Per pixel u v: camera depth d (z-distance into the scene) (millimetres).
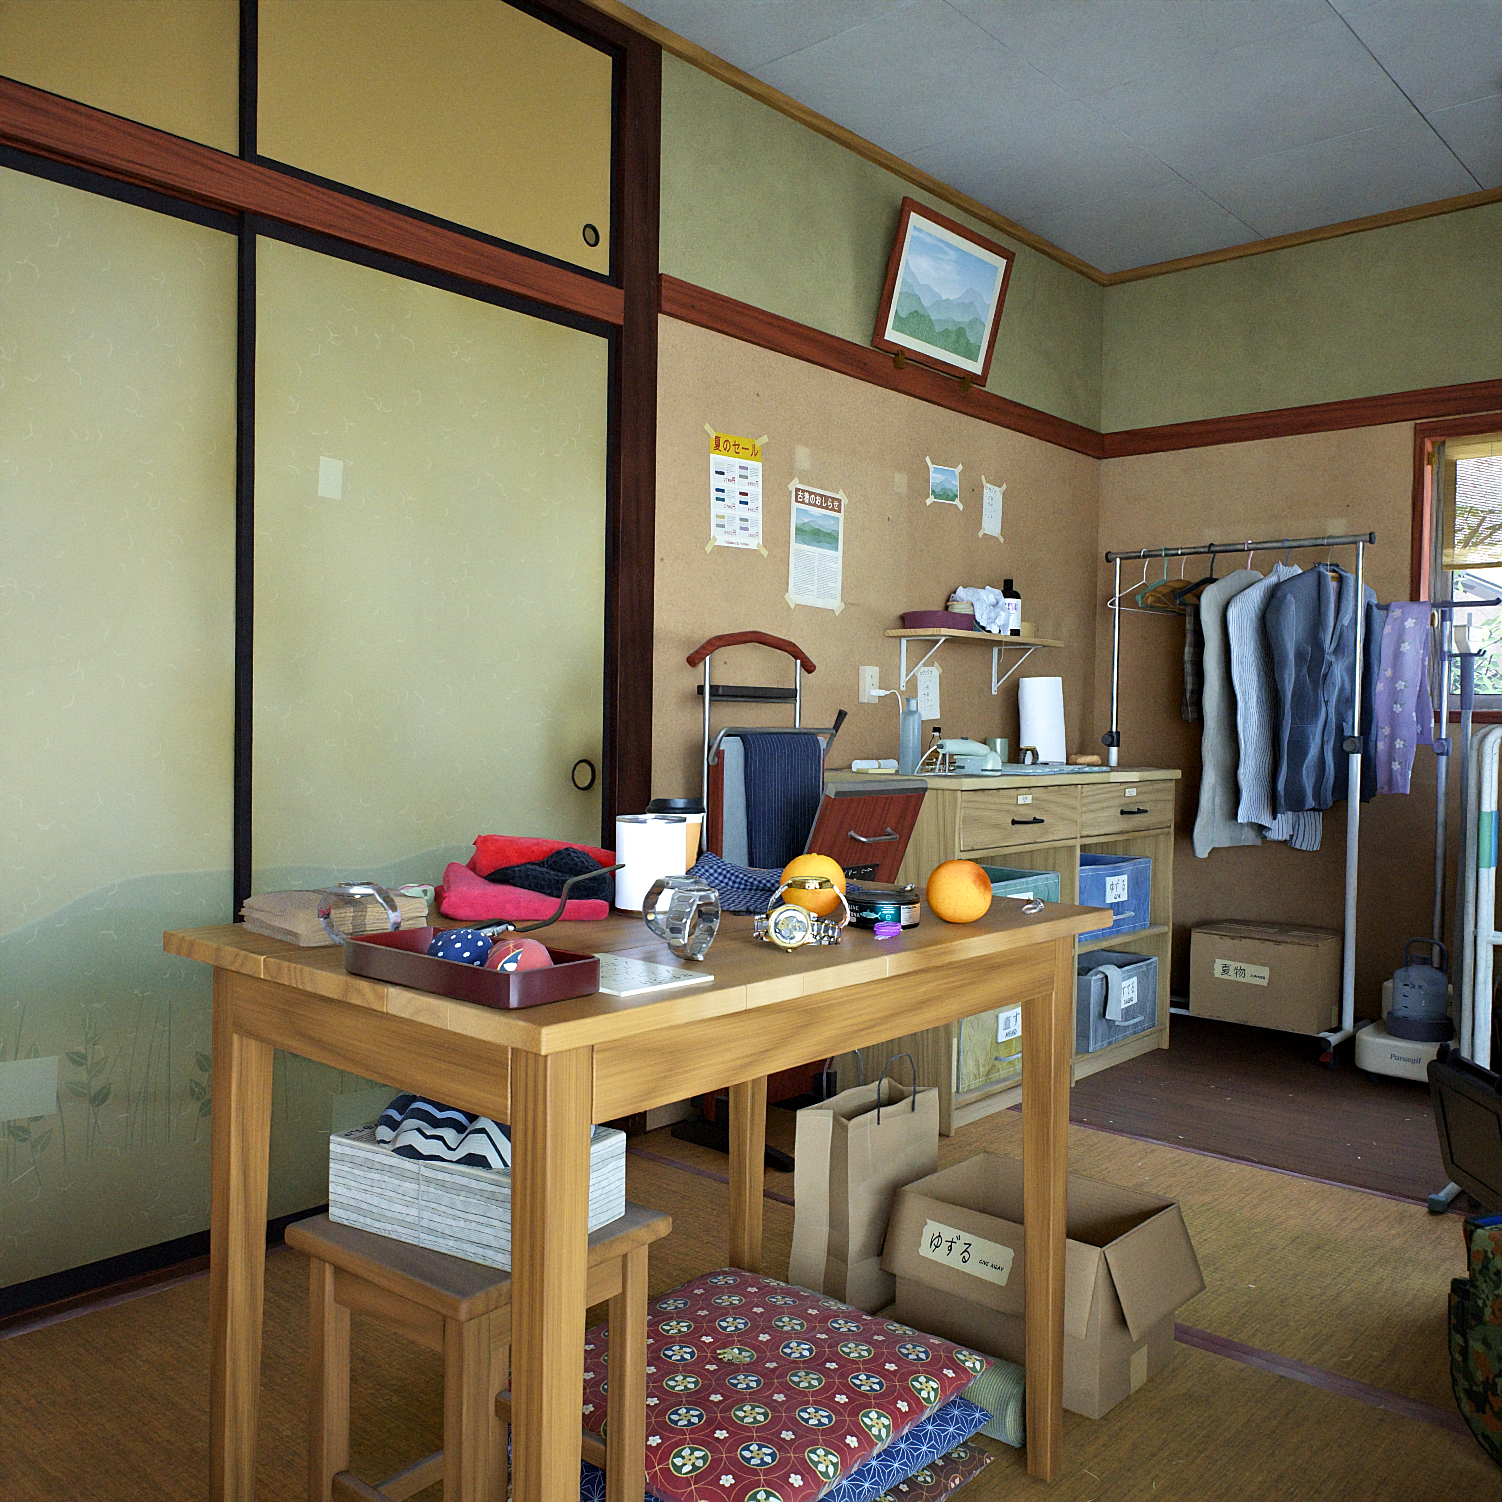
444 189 2549
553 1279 1033
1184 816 4342
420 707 2541
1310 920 4082
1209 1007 3847
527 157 2695
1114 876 3626
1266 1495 1623
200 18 2223
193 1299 2114
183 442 2221
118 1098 2171
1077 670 4452
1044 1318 1635
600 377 2857
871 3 2814
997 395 3988
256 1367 1382
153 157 2114
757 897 1643
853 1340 1634
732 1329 1651
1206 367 4284
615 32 2831
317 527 2370
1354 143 3449
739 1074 1187
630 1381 1326
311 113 2339
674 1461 1377
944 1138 2989
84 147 2035
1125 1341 1842
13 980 2047
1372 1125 3138
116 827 2157
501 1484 1468
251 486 2274
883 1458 1502
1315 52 2988
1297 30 2895
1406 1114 3231
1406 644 3562
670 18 2888
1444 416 3819
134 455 2162
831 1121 2091
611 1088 1072
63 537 2083
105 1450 1680
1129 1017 3651
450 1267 1204
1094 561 4520
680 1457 1381
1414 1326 2087
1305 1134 3059
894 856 2940
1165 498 4377
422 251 2489
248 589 2275
